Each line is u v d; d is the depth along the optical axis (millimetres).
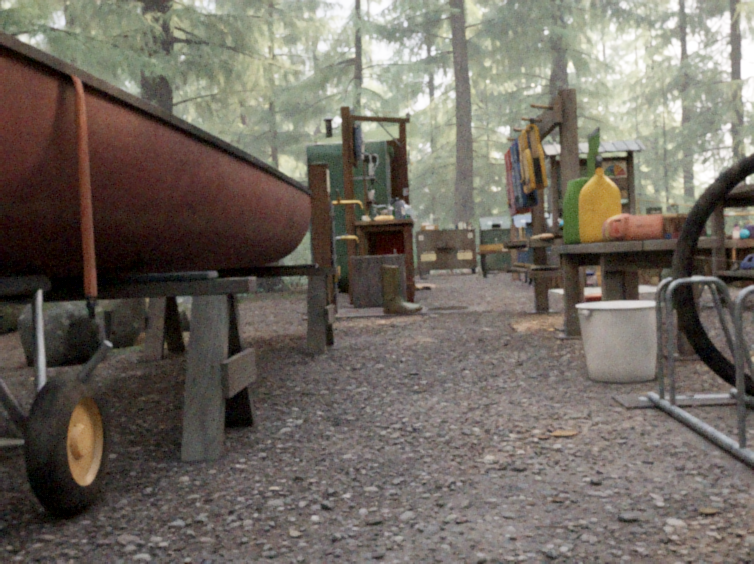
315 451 1890
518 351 3601
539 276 4444
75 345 3889
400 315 6072
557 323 4830
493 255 16499
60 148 1486
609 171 14169
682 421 1974
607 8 32006
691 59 35427
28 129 1402
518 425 2059
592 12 26550
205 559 1225
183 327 5562
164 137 1836
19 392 3078
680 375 2728
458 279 14055
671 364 2069
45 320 3869
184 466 1808
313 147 10372
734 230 7711
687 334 2103
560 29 25379
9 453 2024
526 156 4692
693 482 1503
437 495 1496
